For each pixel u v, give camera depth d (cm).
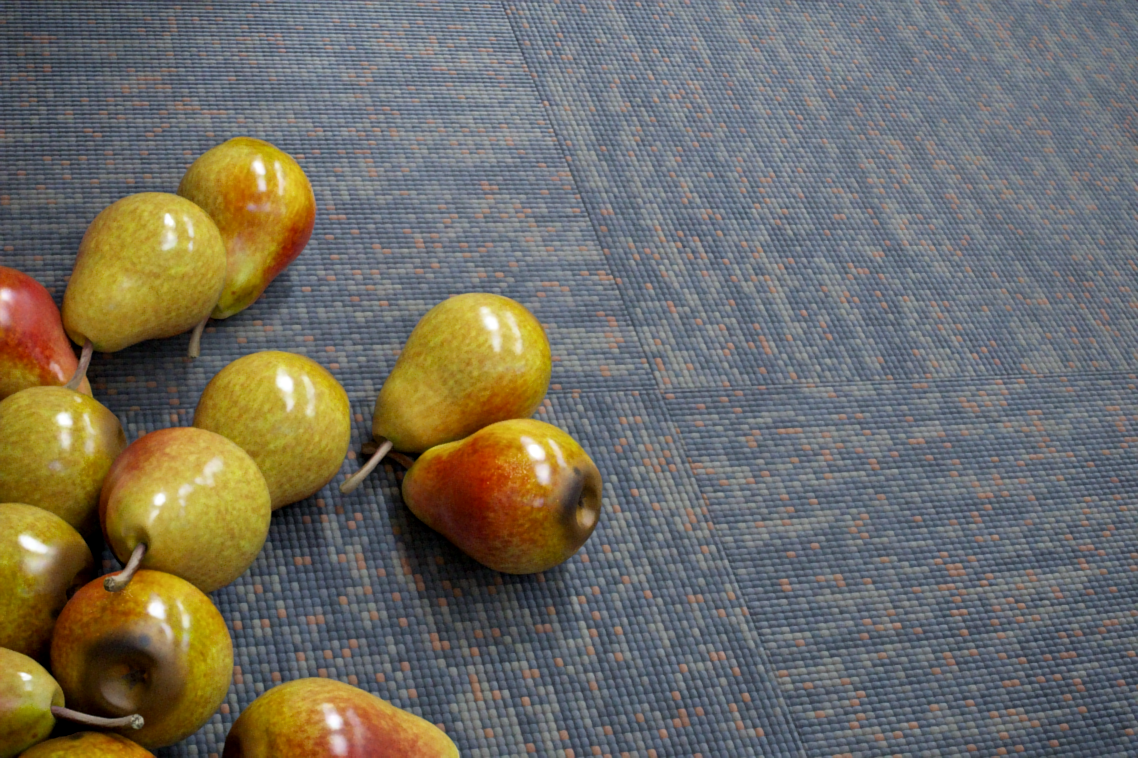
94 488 77.4
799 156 114.3
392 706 72.9
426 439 87.0
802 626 87.3
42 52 105.4
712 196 109.4
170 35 109.2
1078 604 92.3
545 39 117.3
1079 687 88.3
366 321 95.5
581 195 106.8
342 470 87.9
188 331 92.1
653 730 81.1
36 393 78.0
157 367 89.9
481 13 117.8
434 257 100.1
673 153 111.6
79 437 77.0
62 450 76.5
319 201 101.4
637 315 100.4
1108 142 123.8
